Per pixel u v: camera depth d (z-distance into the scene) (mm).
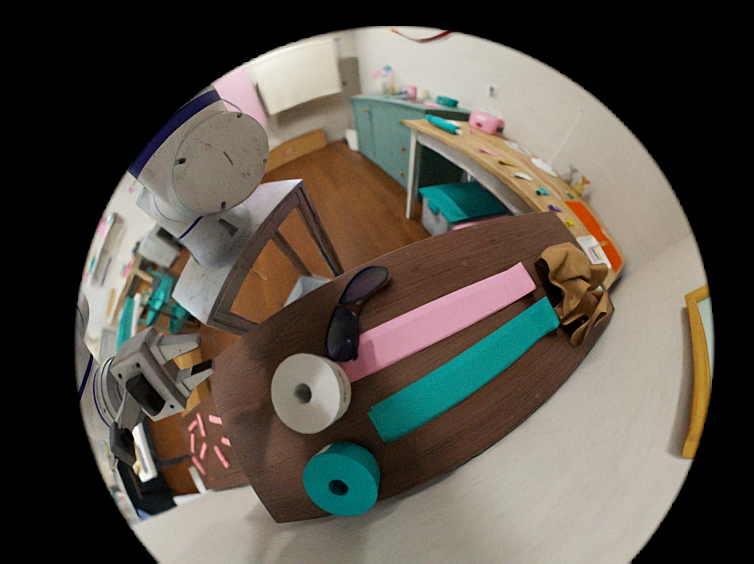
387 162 1154
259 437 214
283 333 240
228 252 286
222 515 233
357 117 884
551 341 235
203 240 223
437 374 228
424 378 228
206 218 195
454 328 237
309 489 163
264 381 228
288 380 185
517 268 231
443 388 224
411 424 217
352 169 1371
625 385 110
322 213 1243
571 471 96
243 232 295
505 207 944
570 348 232
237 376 230
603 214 350
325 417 178
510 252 262
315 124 1177
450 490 187
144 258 862
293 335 239
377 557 110
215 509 270
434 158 838
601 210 347
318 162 1443
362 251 1159
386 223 1204
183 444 894
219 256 280
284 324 242
